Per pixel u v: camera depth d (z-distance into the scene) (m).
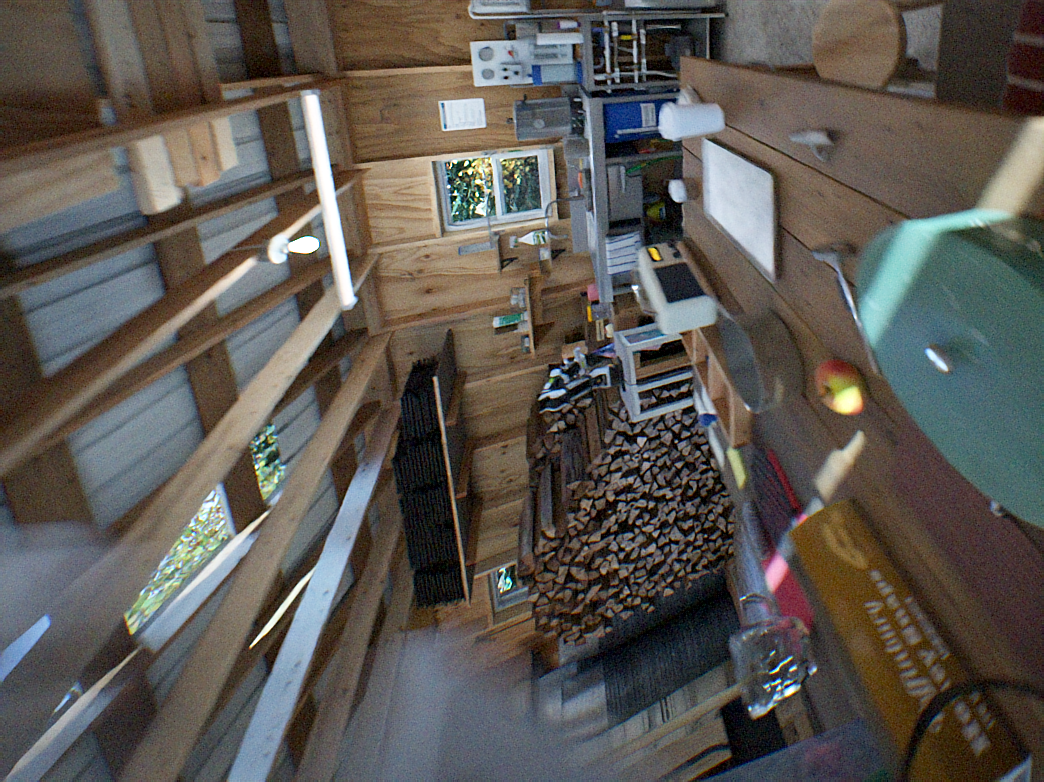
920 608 0.441
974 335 0.284
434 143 2.703
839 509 0.538
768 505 0.822
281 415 2.327
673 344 2.968
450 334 2.895
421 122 2.660
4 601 0.054
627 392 2.002
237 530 2.085
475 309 2.873
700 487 2.808
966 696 0.381
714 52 2.651
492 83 2.591
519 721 0.064
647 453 2.600
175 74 1.439
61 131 1.088
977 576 0.383
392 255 2.740
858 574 0.471
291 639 1.742
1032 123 0.315
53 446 1.516
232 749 2.096
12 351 1.429
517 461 3.254
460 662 0.069
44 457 1.496
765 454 0.824
